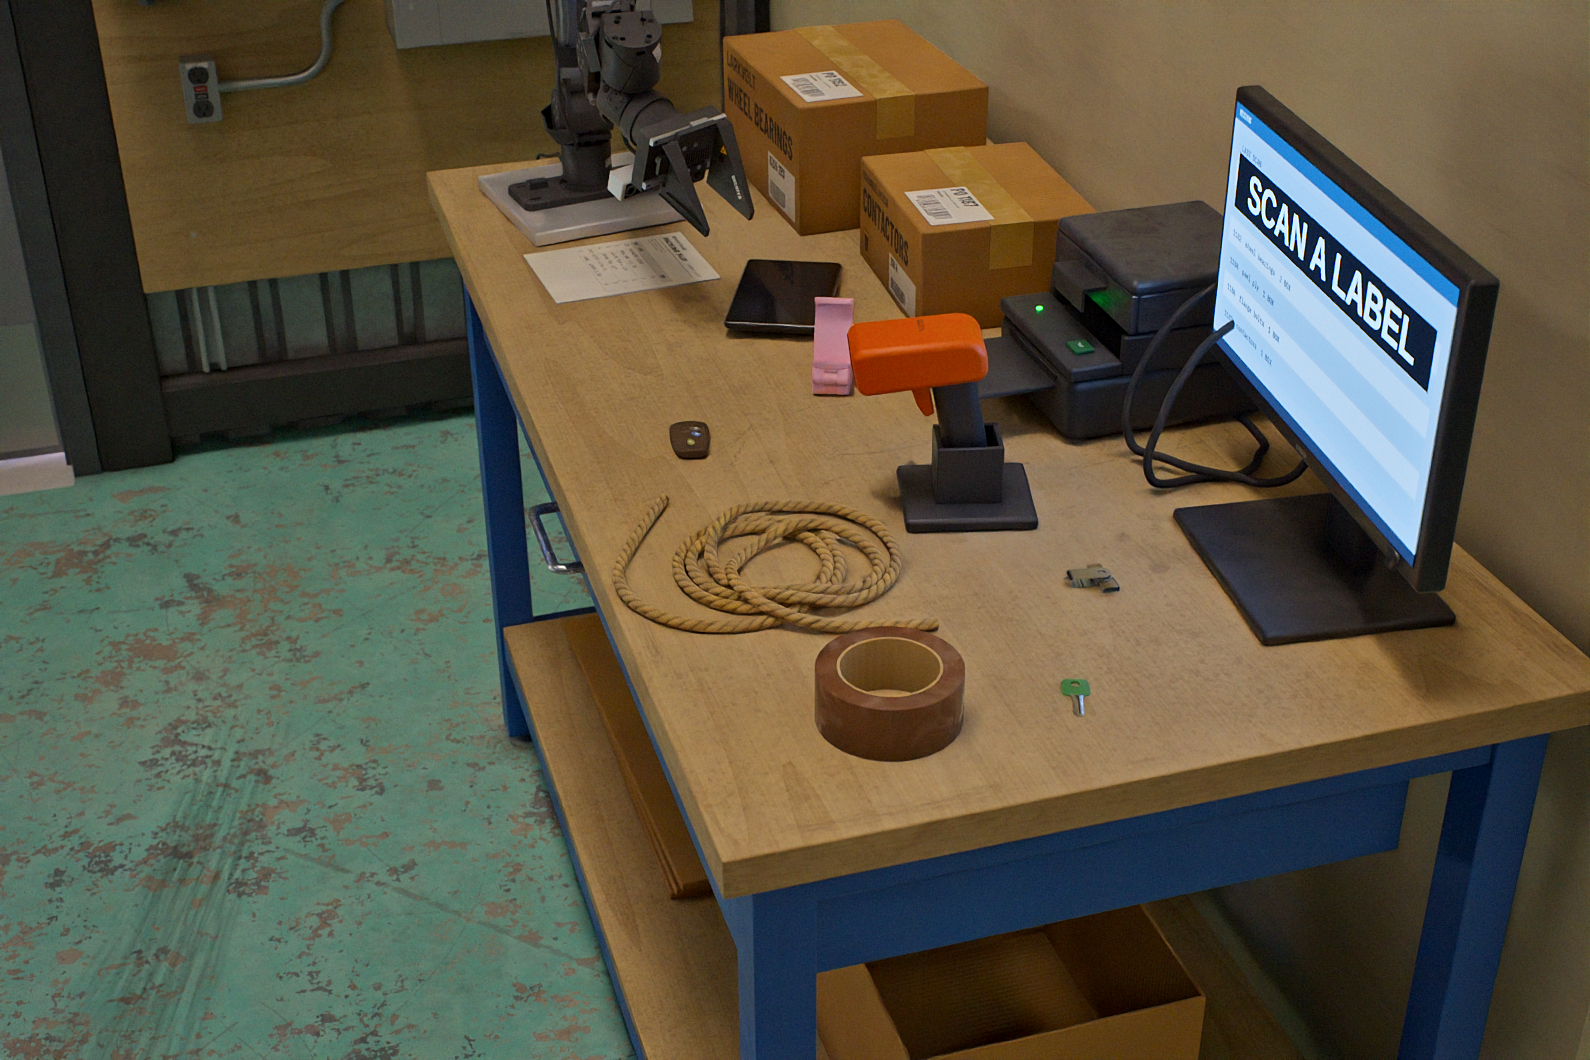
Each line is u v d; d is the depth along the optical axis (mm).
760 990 1559
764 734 1578
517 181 2572
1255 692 1622
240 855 2837
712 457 1971
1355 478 1619
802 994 1574
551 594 3422
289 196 3637
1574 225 1628
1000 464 1840
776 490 1913
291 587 3448
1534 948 1836
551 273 2358
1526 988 1858
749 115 2565
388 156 3654
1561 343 1667
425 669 3231
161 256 3622
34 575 3488
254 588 3446
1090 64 2454
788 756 1554
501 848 2846
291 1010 2572
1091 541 1827
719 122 2160
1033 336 2014
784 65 2512
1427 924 1814
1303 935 2265
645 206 2494
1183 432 2008
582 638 2837
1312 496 1871
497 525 2849
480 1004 2579
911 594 1753
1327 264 1630
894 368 1780
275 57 3513
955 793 1513
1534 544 1744
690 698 1621
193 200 3591
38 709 3145
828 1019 2164
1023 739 1570
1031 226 2171
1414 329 1495
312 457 3850
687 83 3751
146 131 3510
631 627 1711
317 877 2795
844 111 2393
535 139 3718
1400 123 1842
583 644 2824
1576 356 1651
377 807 2928
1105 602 1739
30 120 3459
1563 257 1648
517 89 3664
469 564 3508
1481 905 1757
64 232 3567
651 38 2128
